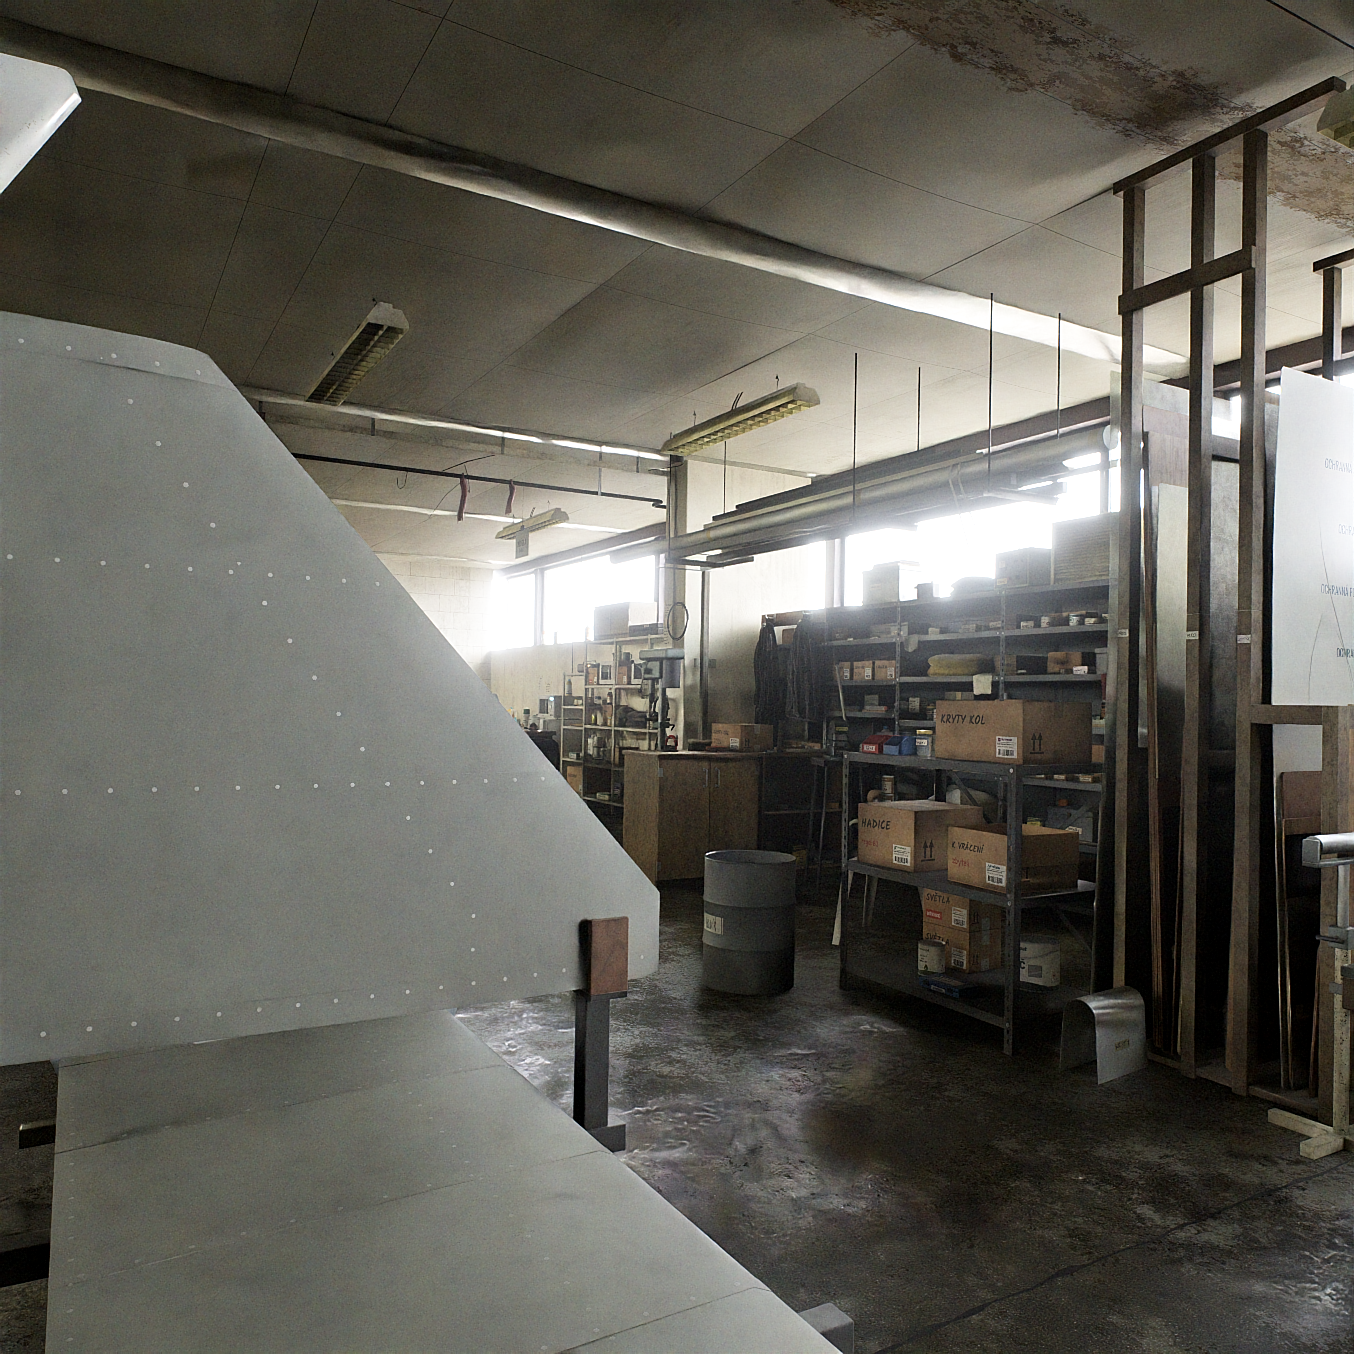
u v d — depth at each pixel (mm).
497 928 1426
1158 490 3788
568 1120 1268
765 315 5298
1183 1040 3522
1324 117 3090
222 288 5108
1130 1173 2772
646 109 3472
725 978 4429
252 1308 881
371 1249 970
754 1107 3176
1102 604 6093
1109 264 4611
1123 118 3475
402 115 3555
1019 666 6697
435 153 3774
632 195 4084
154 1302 892
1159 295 3637
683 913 6048
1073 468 4897
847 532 6495
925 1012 4188
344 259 4730
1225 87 3287
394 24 3072
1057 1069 3557
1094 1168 2798
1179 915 3610
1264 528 3461
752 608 8806
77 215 4306
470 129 3628
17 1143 2832
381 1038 1553
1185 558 3810
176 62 3269
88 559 1190
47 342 1172
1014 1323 2088
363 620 1352
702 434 6803
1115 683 5756
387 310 4875
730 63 3203
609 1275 925
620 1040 3777
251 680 1273
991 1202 2596
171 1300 895
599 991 1493
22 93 1156
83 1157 1171
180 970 1233
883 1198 2606
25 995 1161
